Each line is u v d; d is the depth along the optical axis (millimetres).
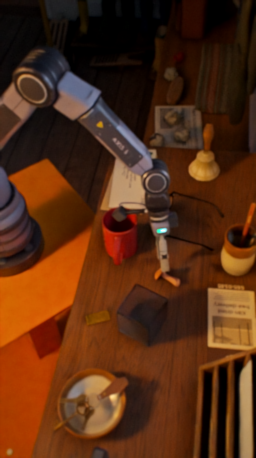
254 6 1427
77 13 3388
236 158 1362
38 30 3364
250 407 762
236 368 894
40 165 1648
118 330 1047
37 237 1396
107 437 914
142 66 3059
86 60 3125
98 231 1220
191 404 944
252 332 1031
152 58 3107
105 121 903
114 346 1025
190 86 2143
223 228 1209
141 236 1204
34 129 2726
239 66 1556
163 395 957
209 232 1203
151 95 2874
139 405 947
